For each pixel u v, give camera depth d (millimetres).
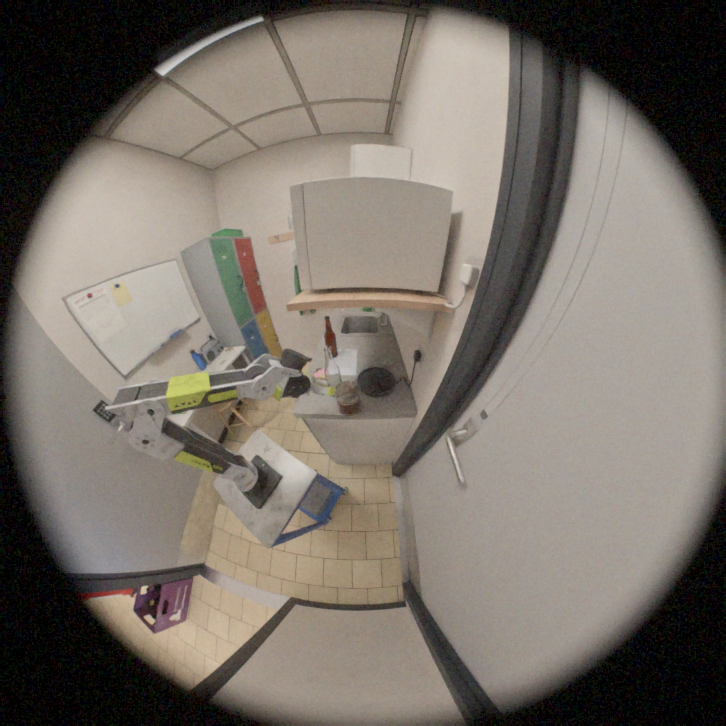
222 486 314
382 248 277
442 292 377
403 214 224
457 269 288
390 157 342
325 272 306
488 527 191
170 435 127
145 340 422
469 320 268
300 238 246
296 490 369
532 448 158
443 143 150
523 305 170
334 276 315
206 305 902
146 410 84
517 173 66
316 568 532
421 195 193
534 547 83
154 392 104
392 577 512
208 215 623
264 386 264
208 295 849
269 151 447
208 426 994
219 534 517
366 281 329
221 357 1089
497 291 182
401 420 640
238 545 512
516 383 209
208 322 1018
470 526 244
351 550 663
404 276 322
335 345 810
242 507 286
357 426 661
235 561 411
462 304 293
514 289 165
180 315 691
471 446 324
